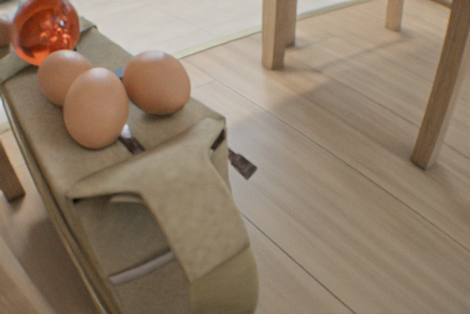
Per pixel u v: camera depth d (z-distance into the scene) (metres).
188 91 0.266
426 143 0.573
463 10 0.430
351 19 1.079
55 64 0.275
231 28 1.017
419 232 0.500
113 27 1.062
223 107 0.733
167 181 0.214
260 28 1.007
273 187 0.576
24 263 0.474
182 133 0.260
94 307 0.431
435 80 0.516
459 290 0.424
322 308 0.426
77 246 0.349
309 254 0.485
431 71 0.847
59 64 0.275
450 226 0.503
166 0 1.221
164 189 0.213
